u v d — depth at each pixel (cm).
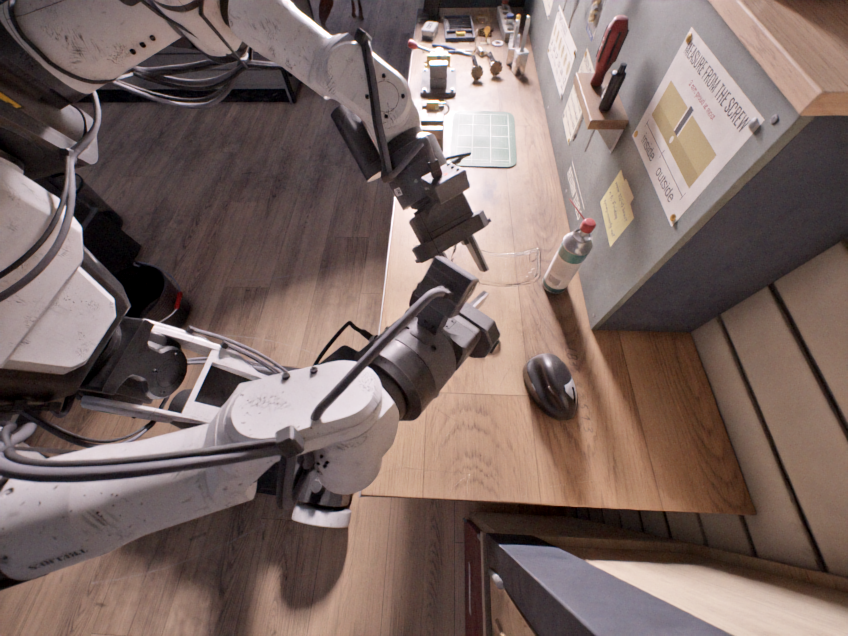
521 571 36.2
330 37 39.8
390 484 52.1
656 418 55.7
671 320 58.8
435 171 37.2
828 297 41.0
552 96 89.6
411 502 125.8
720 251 41.9
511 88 102.2
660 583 37.6
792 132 28.1
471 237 48.6
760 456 49.0
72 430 141.5
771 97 29.4
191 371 152.6
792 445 44.7
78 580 117.2
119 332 55.4
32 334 39.4
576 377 59.4
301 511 109.0
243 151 225.7
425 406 31.5
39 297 38.8
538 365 56.3
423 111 87.1
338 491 29.9
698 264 44.5
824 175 31.7
